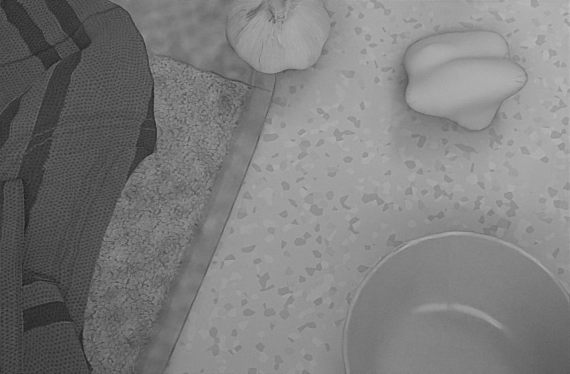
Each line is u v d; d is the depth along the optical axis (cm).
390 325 41.5
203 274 43.9
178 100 47.1
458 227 44.3
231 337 43.2
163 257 44.3
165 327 43.2
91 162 46.1
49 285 43.2
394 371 41.1
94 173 45.9
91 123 46.2
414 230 44.4
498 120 46.1
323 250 44.3
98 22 47.7
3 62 48.3
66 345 42.7
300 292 43.7
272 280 44.0
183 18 48.8
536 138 45.6
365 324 39.6
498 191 44.8
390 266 39.3
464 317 41.9
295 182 45.6
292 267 44.2
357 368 38.3
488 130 45.9
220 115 46.7
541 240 43.8
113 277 44.1
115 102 46.6
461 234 39.0
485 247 39.3
